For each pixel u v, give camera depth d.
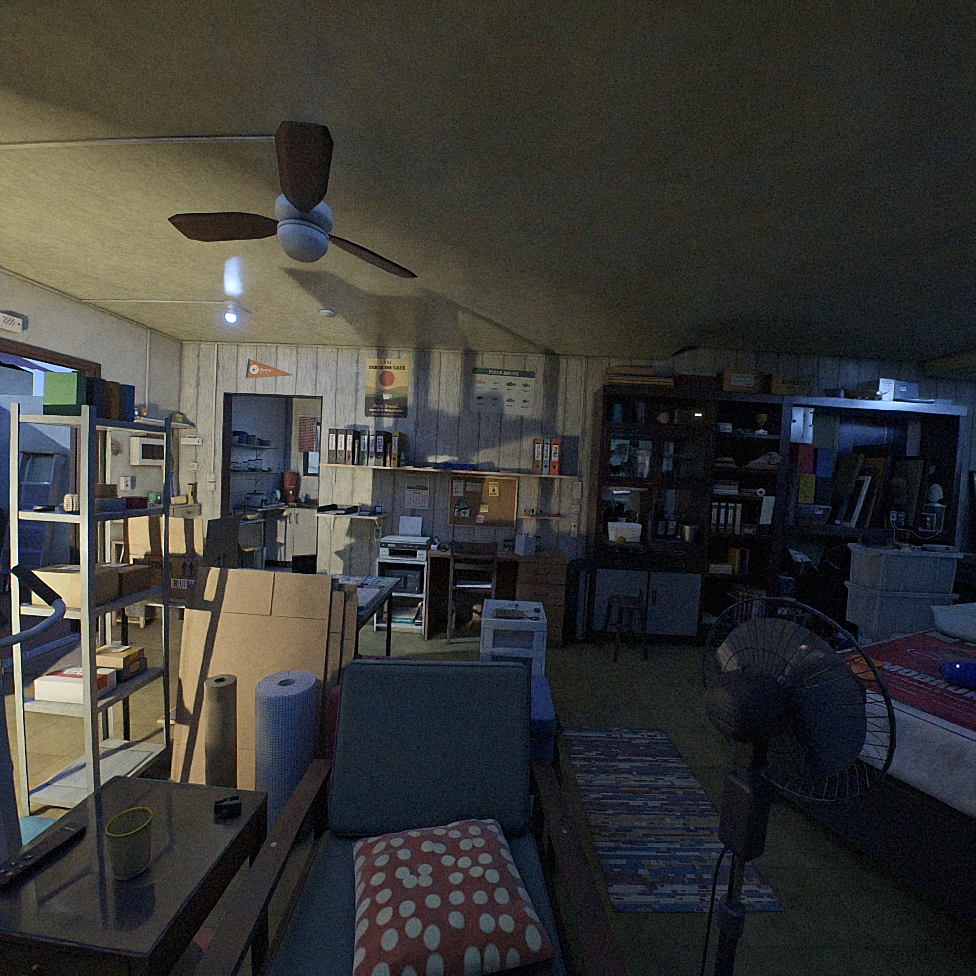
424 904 0.876
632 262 2.265
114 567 1.825
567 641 3.821
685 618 3.809
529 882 1.073
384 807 1.201
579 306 2.908
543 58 1.146
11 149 1.531
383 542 3.819
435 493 4.205
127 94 1.293
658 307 2.844
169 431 1.904
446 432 4.176
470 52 1.139
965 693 1.566
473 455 4.179
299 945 0.878
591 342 3.682
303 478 6.375
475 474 4.187
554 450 3.867
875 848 1.489
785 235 1.913
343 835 1.179
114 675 1.735
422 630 3.809
